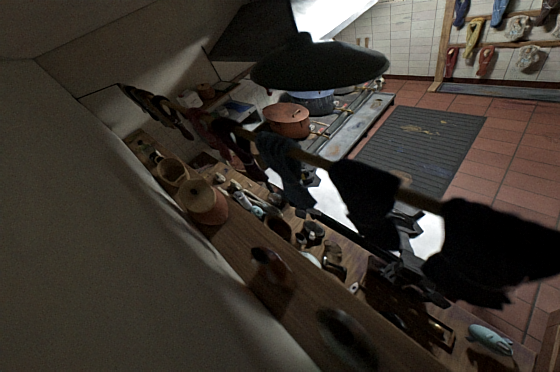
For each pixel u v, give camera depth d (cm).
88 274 13.3
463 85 223.1
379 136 213.6
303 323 50.0
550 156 149.2
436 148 183.1
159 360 12.1
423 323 80.0
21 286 9.4
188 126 199.0
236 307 33.5
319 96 210.6
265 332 34.8
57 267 11.8
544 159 149.2
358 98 237.8
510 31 171.3
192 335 16.9
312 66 52.6
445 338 75.6
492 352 70.4
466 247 23.5
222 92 182.6
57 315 9.6
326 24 133.4
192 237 54.8
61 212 16.7
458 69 220.6
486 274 24.3
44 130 30.7
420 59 237.1
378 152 200.4
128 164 75.0
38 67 113.9
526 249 19.9
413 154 186.4
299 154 39.8
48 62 130.3
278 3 158.3
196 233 66.7
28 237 12.0
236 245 70.0
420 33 220.8
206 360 15.6
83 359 8.9
